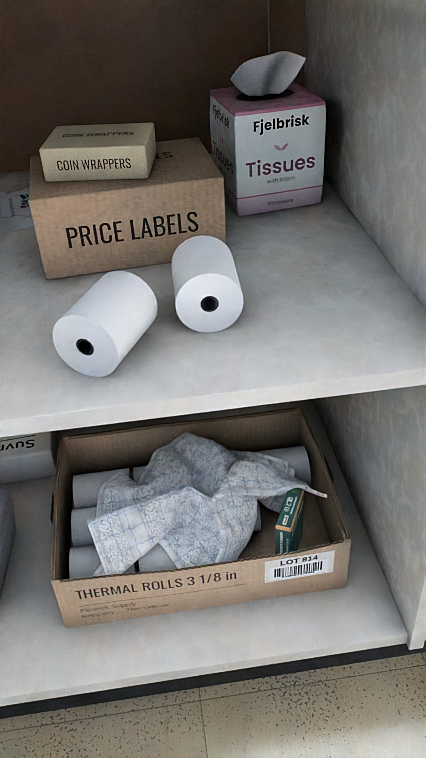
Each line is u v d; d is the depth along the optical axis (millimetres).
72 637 833
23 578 907
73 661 807
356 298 670
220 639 821
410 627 803
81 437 1000
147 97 975
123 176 708
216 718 865
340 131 843
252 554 910
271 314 653
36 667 803
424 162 609
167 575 802
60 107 967
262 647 810
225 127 809
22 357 615
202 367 589
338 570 849
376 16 681
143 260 740
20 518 992
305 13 937
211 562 847
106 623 846
